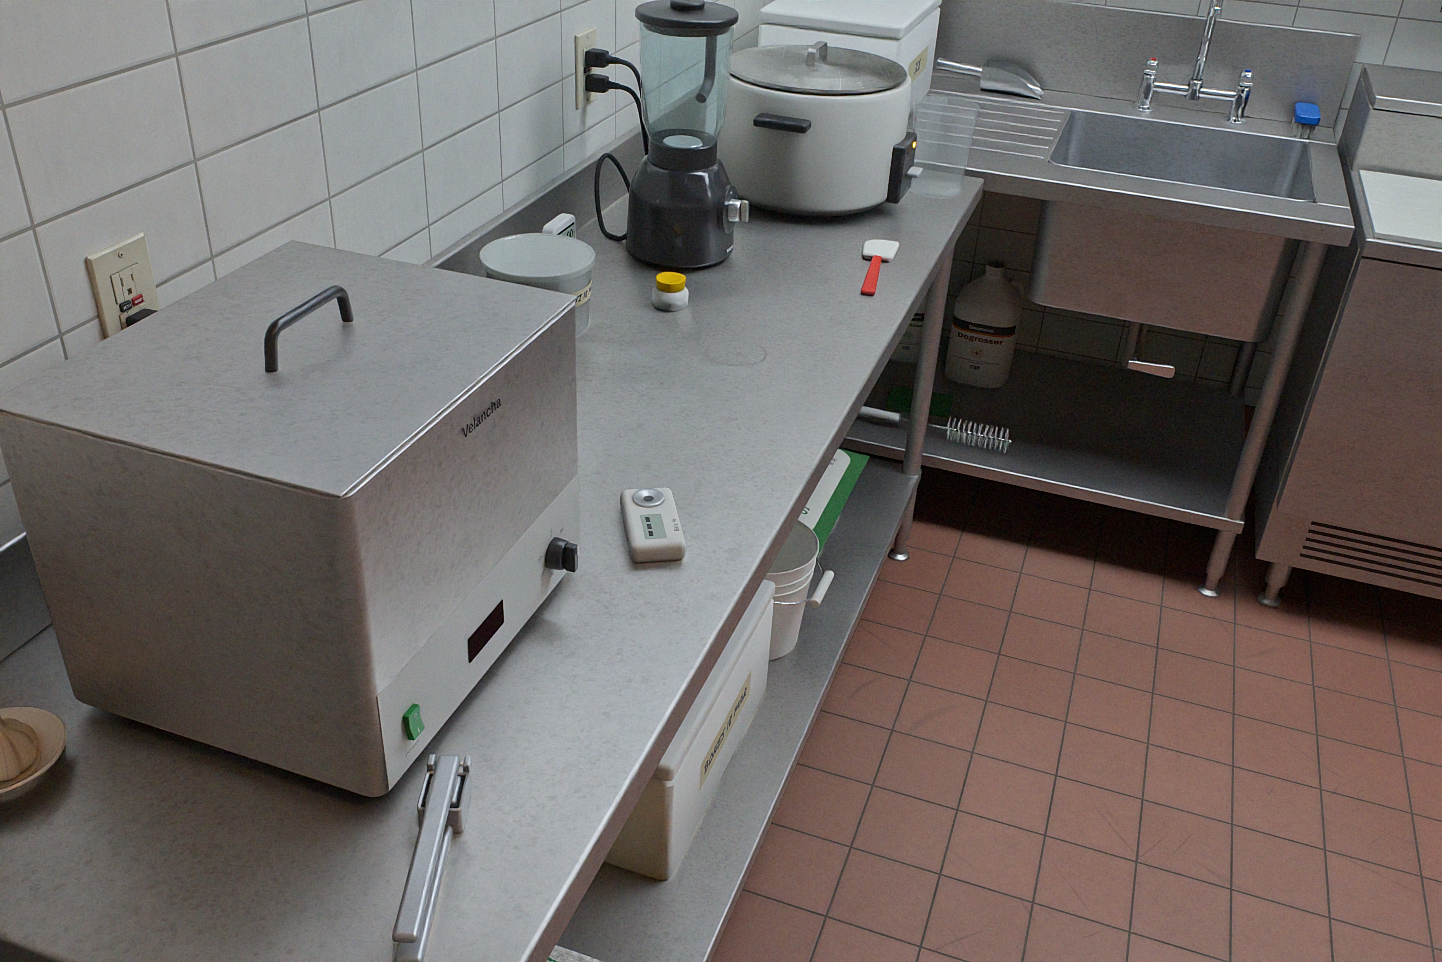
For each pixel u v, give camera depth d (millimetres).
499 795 989
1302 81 2760
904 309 1831
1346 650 2584
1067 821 2146
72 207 1085
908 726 2328
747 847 1780
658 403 1551
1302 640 2605
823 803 2155
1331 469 2442
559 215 1853
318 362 969
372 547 860
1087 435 2897
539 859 937
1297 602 2718
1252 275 2443
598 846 962
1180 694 2442
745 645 1846
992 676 2461
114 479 878
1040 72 2937
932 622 2598
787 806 2145
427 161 1605
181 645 945
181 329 1006
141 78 1127
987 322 2984
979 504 2995
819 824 2114
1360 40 2704
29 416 880
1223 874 2063
